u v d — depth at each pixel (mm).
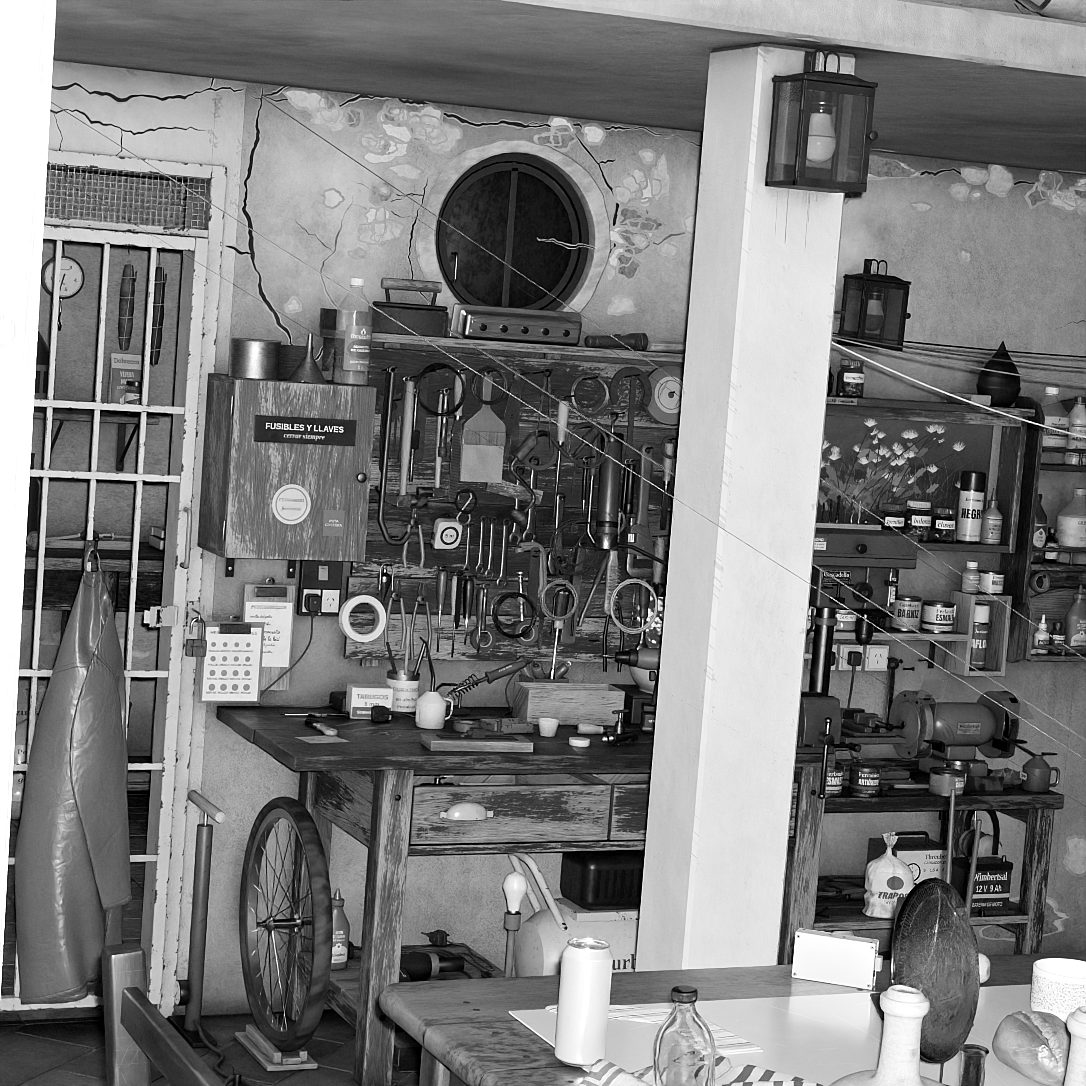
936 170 6484
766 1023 3429
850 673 6561
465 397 5988
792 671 4271
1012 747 6484
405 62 4943
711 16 3940
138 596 7908
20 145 1032
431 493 5930
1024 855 6355
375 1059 5489
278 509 5617
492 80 5197
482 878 6197
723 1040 3317
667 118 5847
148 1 4197
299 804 5602
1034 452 6577
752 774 4264
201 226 5764
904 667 6627
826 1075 3212
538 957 5913
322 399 5628
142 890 7103
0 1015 5817
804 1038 3371
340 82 5536
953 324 6561
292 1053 5646
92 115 5578
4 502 1047
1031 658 6654
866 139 4076
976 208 6547
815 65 4145
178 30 4650
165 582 5957
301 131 5778
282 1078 5512
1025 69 4207
